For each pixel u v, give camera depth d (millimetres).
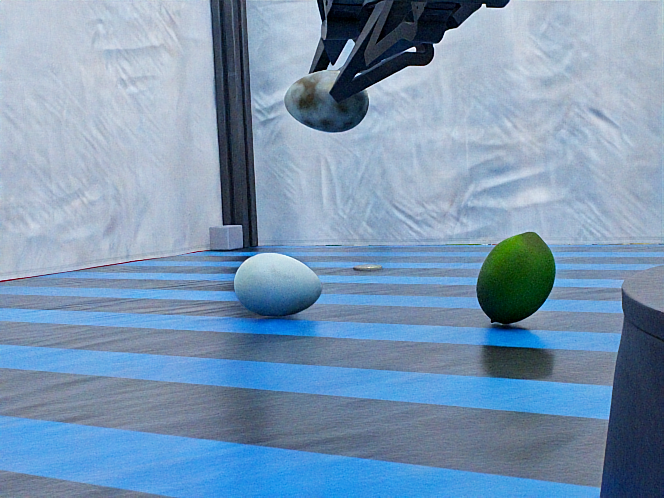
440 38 552
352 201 1335
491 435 332
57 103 1085
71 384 451
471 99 1234
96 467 314
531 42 1189
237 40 1349
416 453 314
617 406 112
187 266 1093
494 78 1210
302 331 580
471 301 685
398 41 567
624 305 112
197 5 1339
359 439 333
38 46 1061
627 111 1140
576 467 292
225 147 1366
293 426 355
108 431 360
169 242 1268
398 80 1269
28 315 714
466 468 295
